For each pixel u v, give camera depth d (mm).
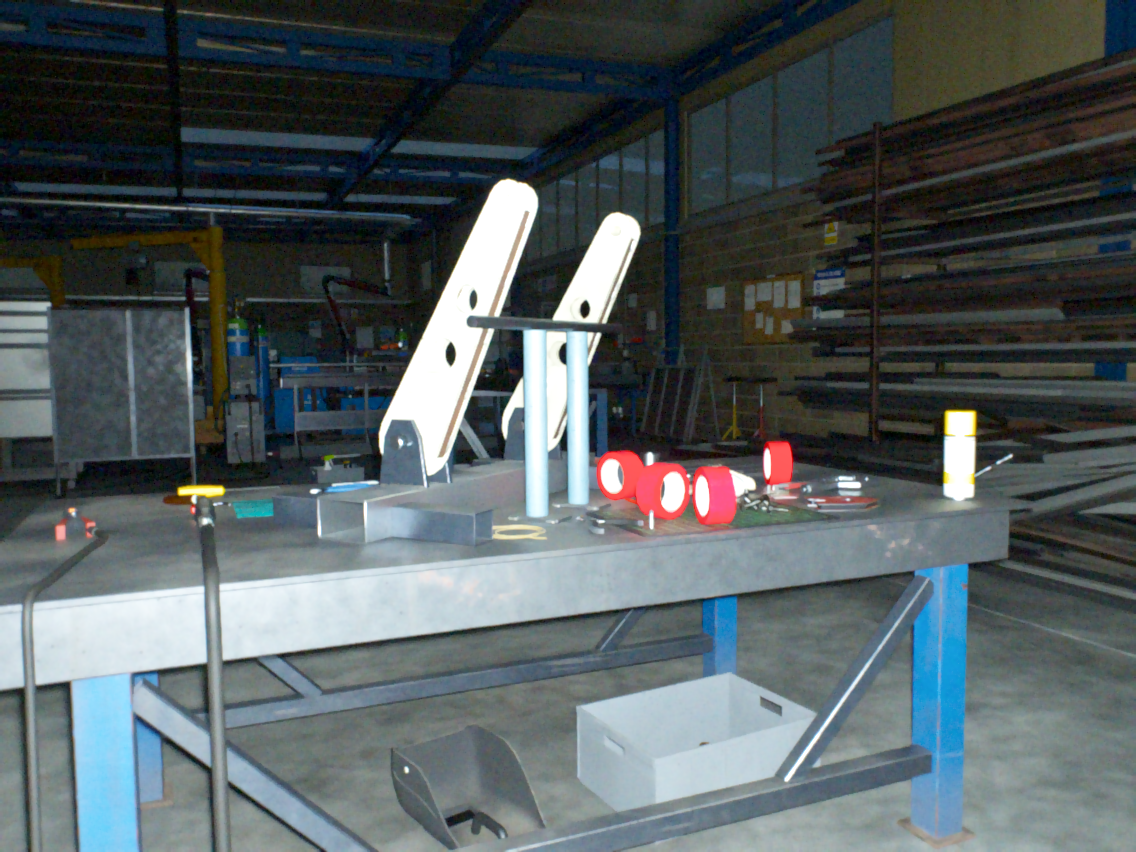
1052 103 5995
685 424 11138
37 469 8449
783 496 2134
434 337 1776
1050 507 4732
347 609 1475
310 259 26382
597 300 2111
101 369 7264
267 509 2028
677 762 2042
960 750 2033
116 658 1345
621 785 2146
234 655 1411
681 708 2476
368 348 24982
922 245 7089
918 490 2218
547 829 1705
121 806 1360
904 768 1990
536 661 2649
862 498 2003
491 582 1570
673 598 1715
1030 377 6629
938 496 2121
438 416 1784
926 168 7055
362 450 10401
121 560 1526
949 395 6995
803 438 8250
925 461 6172
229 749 1437
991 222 6506
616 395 12937
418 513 1663
